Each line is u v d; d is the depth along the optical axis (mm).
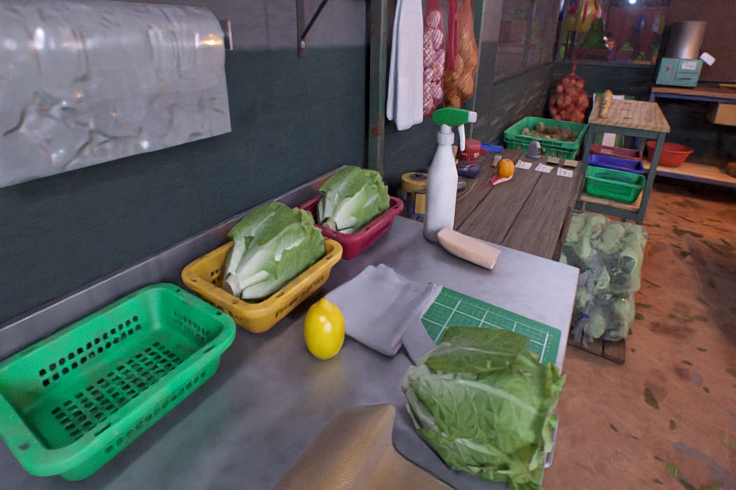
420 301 653
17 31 362
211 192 713
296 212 692
